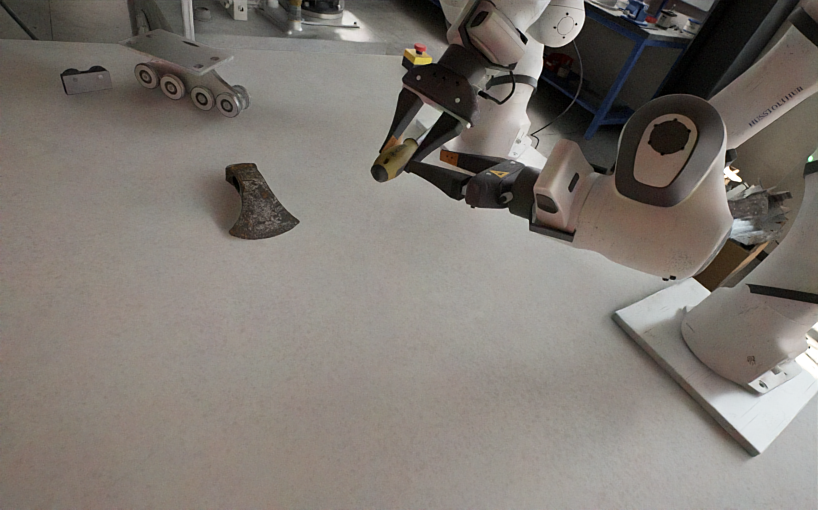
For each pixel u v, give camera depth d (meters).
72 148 0.771
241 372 0.550
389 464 0.513
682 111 0.412
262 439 0.498
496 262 0.834
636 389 0.691
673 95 0.430
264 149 0.915
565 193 0.455
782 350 0.683
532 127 3.499
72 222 0.654
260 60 1.222
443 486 0.510
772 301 0.661
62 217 0.656
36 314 0.539
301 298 0.657
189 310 0.595
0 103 0.811
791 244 0.643
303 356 0.588
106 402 0.486
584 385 0.671
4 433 0.442
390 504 0.482
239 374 0.547
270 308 0.630
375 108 1.183
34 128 0.785
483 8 0.538
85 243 0.633
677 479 0.593
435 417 0.571
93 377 0.502
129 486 0.435
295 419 0.524
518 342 0.701
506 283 0.797
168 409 0.497
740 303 0.703
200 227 0.711
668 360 0.732
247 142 0.918
